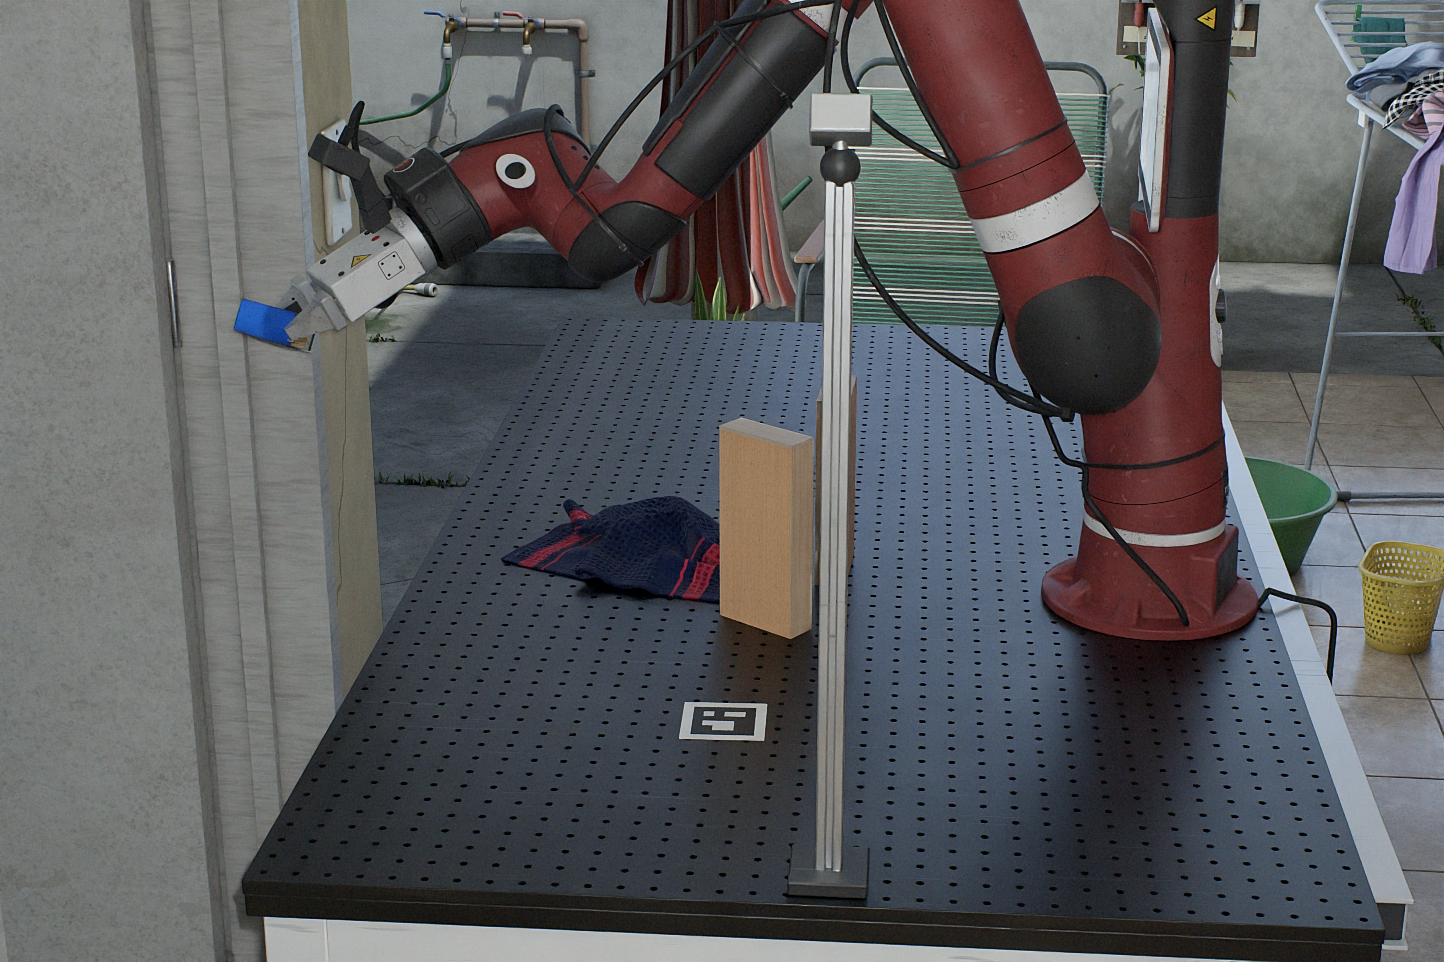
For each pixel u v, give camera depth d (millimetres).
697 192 2062
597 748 1940
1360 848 1781
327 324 2078
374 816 1824
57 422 2301
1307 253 6623
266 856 1764
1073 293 1902
